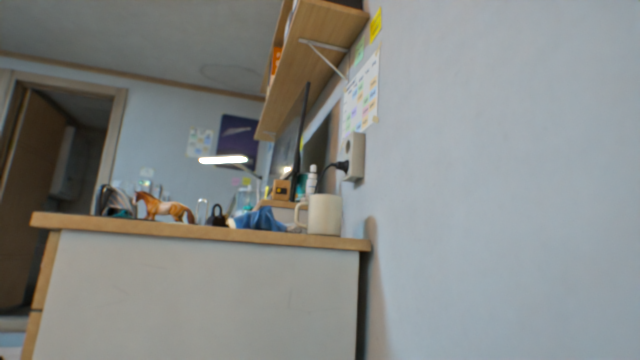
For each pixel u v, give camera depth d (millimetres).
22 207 3403
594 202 339
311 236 758
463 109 551
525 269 405
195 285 685
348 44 1144
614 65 337
